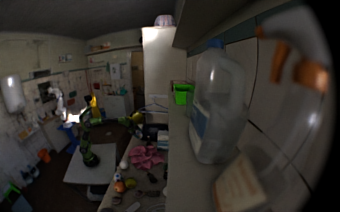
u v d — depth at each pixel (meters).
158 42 0.880
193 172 0.156
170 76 0.986
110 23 1.755
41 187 0.669
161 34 0.845
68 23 1.216
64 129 1.436
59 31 1.366
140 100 3.600
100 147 1.075
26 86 1.014
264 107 0.122
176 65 0.936
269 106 0.108
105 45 2.371
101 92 3.146
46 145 1.415
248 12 0.106
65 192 0.800
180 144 0.237
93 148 1.045
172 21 0.879
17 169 0.489
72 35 1.843
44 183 0.765
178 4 0.982
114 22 1.740
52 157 1.349
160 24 0.897
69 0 0.639
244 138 0.175
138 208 0.365
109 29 2.098
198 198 0.104
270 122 0.102
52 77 1.633
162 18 0.869
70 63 2.134
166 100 1.086
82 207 0.682
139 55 4.309
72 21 1.206
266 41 0.091
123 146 1.970
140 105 3.678
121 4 1.098
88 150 0.823
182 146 0.230
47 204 0.476
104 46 2.382
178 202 0.104
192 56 0.701
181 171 0.163
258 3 0.065
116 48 2.385
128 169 0.641
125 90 2.836
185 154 0.204
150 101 1.121
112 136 2.276
